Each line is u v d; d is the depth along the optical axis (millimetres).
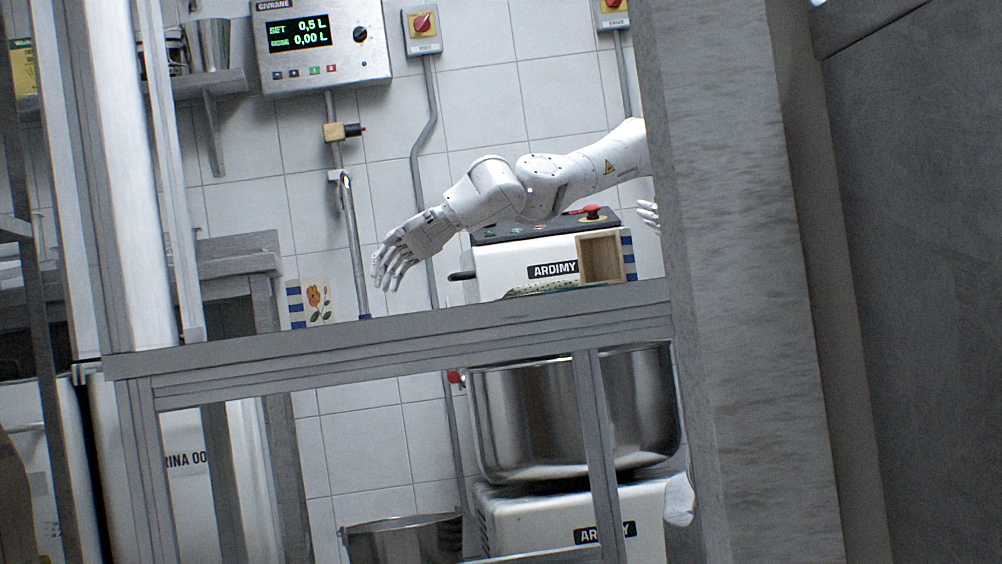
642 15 1685
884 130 1496
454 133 5505
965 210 1333
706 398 1649
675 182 1647
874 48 1490
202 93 5325
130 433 2825
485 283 4786
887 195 1514
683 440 5531
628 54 5539
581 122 5528
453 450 5456
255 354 2827
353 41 5361
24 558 3526
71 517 3929
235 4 5473
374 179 5489
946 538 1486
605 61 5535
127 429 2825
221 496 4230
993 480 1354
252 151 5469
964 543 1441
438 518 5169
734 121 1647
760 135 1648
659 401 4681
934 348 1449
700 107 1645
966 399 1390
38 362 3930
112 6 3915
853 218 1622
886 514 1650
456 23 5510
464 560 5485
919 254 1453
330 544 5464
